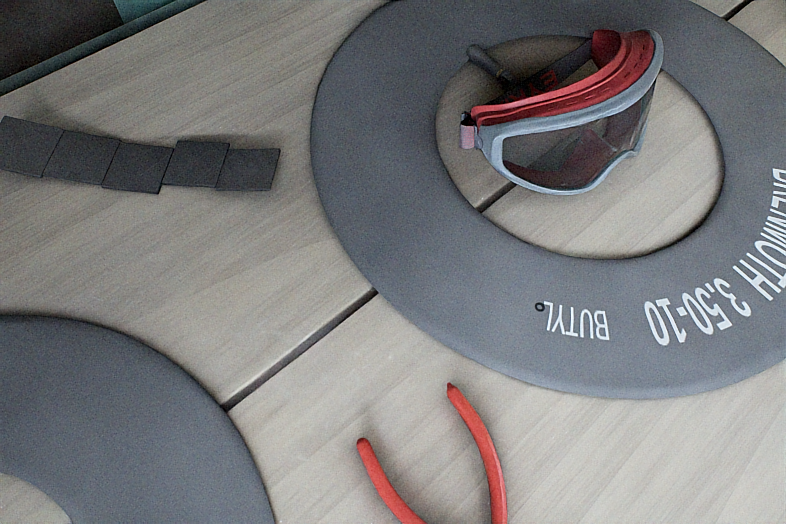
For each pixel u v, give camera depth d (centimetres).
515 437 32.9
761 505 31.7
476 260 37.9
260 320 35.8
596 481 32.0
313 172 40.9
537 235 39.7
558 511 31.1
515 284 37.2
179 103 44.3
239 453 31.5
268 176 39.5
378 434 32.7
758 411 34.3
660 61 38.5
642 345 35.5
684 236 40.1
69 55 49.3
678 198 41.7
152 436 31.8
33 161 40.0
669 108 46.1
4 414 32.1
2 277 36.6
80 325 34.8
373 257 37.7
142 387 33.1
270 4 50.3
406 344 35.4
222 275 37.2
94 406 32.4
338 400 33.6
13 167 39.5
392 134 42.7
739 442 33.3
